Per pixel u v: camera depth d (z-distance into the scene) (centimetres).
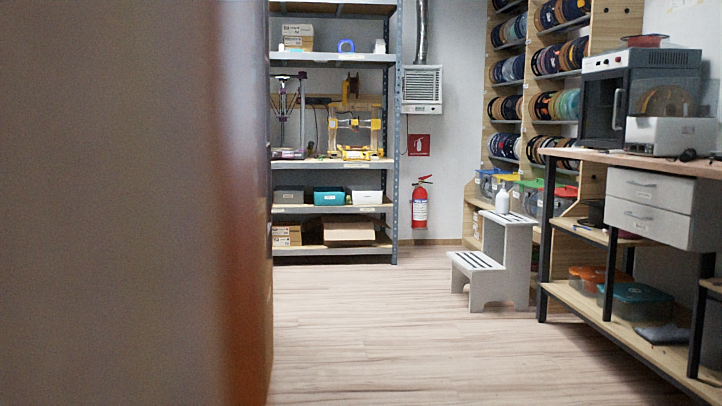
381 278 359.4
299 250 383.7
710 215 169.6
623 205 204.0
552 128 363.9
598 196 289.4
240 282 21.9
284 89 404.6
